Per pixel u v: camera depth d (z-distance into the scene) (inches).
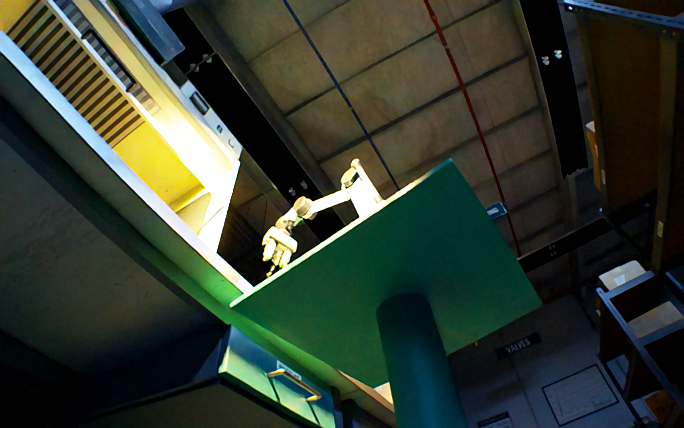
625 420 153.58
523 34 121.06
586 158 119.61
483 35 124.35
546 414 177.03
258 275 188.33
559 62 98.38
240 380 24.38
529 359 204.51
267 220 167.62
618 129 59.32
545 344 205.28
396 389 20.82
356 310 26.27
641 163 64.35
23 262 24.25
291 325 26.81
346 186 41.16
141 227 23.13
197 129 43.14
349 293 25.08
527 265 151.63
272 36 120.44
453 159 155.63
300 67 127.92
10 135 16.82
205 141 44.88
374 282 24.61
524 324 222.07
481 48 127.31
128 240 22.01
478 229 22.51
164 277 23.96
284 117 136.10
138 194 21.49
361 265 23.54
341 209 150.54
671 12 46.91
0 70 16.07
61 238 23.15
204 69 95.12
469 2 117.04
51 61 37.32
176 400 24.93
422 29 122.37
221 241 173.02
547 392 184.69
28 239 22.97
